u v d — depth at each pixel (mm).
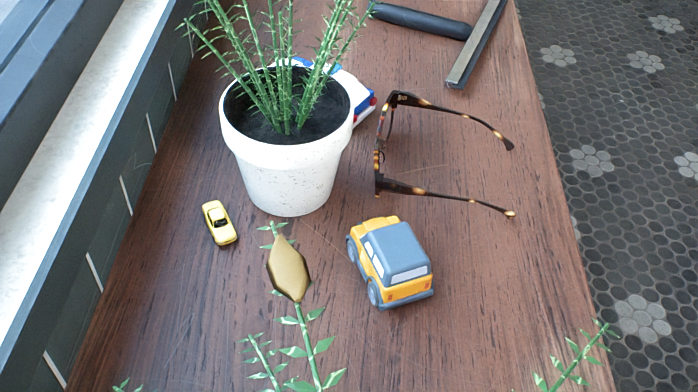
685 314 1502
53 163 496
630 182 1810
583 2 2522
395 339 514
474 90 755
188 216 595
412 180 643
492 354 509
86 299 501
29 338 405
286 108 525
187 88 731
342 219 602
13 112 464
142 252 563
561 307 544
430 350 509
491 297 548
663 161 1879
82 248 477
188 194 615
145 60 597
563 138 1931
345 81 686
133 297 530
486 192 636
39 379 431
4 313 401
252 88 590
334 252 574
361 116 693
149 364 489
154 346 500
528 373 499
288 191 564
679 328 1474
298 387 324
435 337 517
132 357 492
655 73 2199
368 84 753
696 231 1690
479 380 493
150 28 635
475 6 892
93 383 476
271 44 802
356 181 638
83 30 573
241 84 524
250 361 393
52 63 518
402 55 799
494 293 551
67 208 465
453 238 592
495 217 613
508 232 601
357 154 666
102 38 619
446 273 563
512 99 746
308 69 549
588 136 1943
